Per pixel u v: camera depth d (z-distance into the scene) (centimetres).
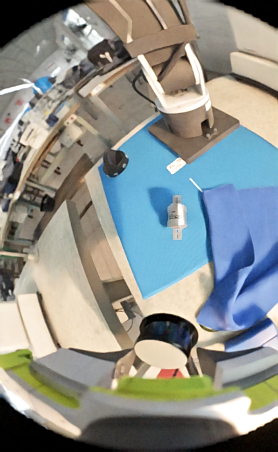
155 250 22.4
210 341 15.3
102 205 29.9
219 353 6.3
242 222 17.3
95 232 133.5
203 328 16.2
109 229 27.5
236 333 14.1
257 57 10.2
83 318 26.5
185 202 21.8
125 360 6.8
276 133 16.1
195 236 20.1
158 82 11.7
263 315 13.0
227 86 22.2
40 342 24.7
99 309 25.0
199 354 8.1
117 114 171.6
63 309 30.4
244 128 19.2
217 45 62.8
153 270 21.8
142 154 27.9
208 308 16.7
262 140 17.4
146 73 10.8
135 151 29.1
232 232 17.7
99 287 29.1
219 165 20.4
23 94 500.1
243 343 11.6
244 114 19.5
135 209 25.7
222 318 14.5
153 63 9.1
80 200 156.6
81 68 112.0
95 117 195.0
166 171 24.5
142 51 7.1
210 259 18.5
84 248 33.4
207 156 21.6
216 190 19.8
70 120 82.1
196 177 21.8
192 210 21.1
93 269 31.4
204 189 20.9
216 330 15.3
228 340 14.2
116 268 114.4
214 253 17.8
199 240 19.8
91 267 31.3
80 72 115.3
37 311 31.9
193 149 21.3
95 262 126.3
